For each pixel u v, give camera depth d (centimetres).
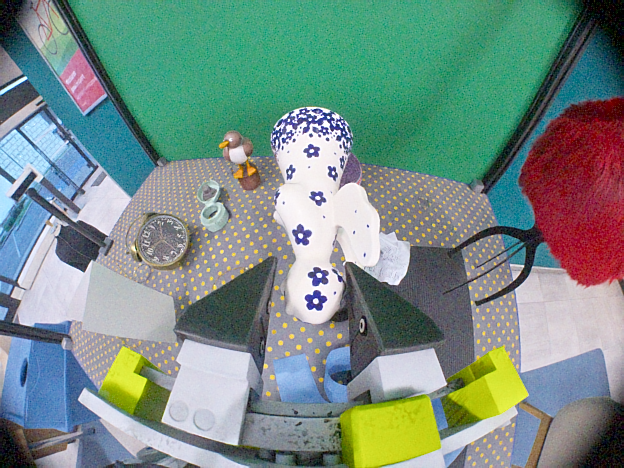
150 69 28.6
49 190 135.6
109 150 70.9
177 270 35.8
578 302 62.0
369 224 8.0
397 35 19.8
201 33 22.7
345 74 29.1
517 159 37.5
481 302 24.6
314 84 32.4
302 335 28.0
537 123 17.8
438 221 36.7
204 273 35.1
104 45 18.7
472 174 39.0
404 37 19.6
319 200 10.6
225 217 40.7
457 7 11.4
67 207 194.7
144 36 20.4
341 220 9.9
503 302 24.8
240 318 5.5
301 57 27.5
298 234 9.8
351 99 33.7
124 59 24.2
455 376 5.3
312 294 8.2
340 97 33.9
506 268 28.3
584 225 5.1
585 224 5.0
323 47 25.1
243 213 42.3
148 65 27.5
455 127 30.9
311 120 11.8
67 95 34.4
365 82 29.6
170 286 33.9
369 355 5.3
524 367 58.6
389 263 31.8
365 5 16.6
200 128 46.5
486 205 37.7
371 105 33.7
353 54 25.2
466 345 22.6
